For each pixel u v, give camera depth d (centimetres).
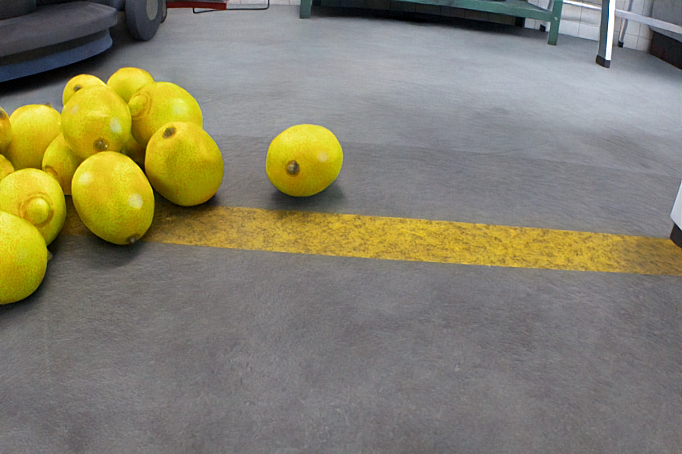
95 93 44.6
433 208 54.4
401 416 30.7
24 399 28.2
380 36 145.9
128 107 48.4
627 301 41.9
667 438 28.6
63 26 87.8
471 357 35.6
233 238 46.9
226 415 29.8
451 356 35.6
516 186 60.9
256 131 70.8
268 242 46.7
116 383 30.8
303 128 50.8
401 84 97.7
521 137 76.7
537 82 112.4
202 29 147.0
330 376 33.4
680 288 44.0
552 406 31.6
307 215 51.4
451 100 90.8
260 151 64.7
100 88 45.7
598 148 76.5
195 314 37.6
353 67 107.6
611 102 105.7
